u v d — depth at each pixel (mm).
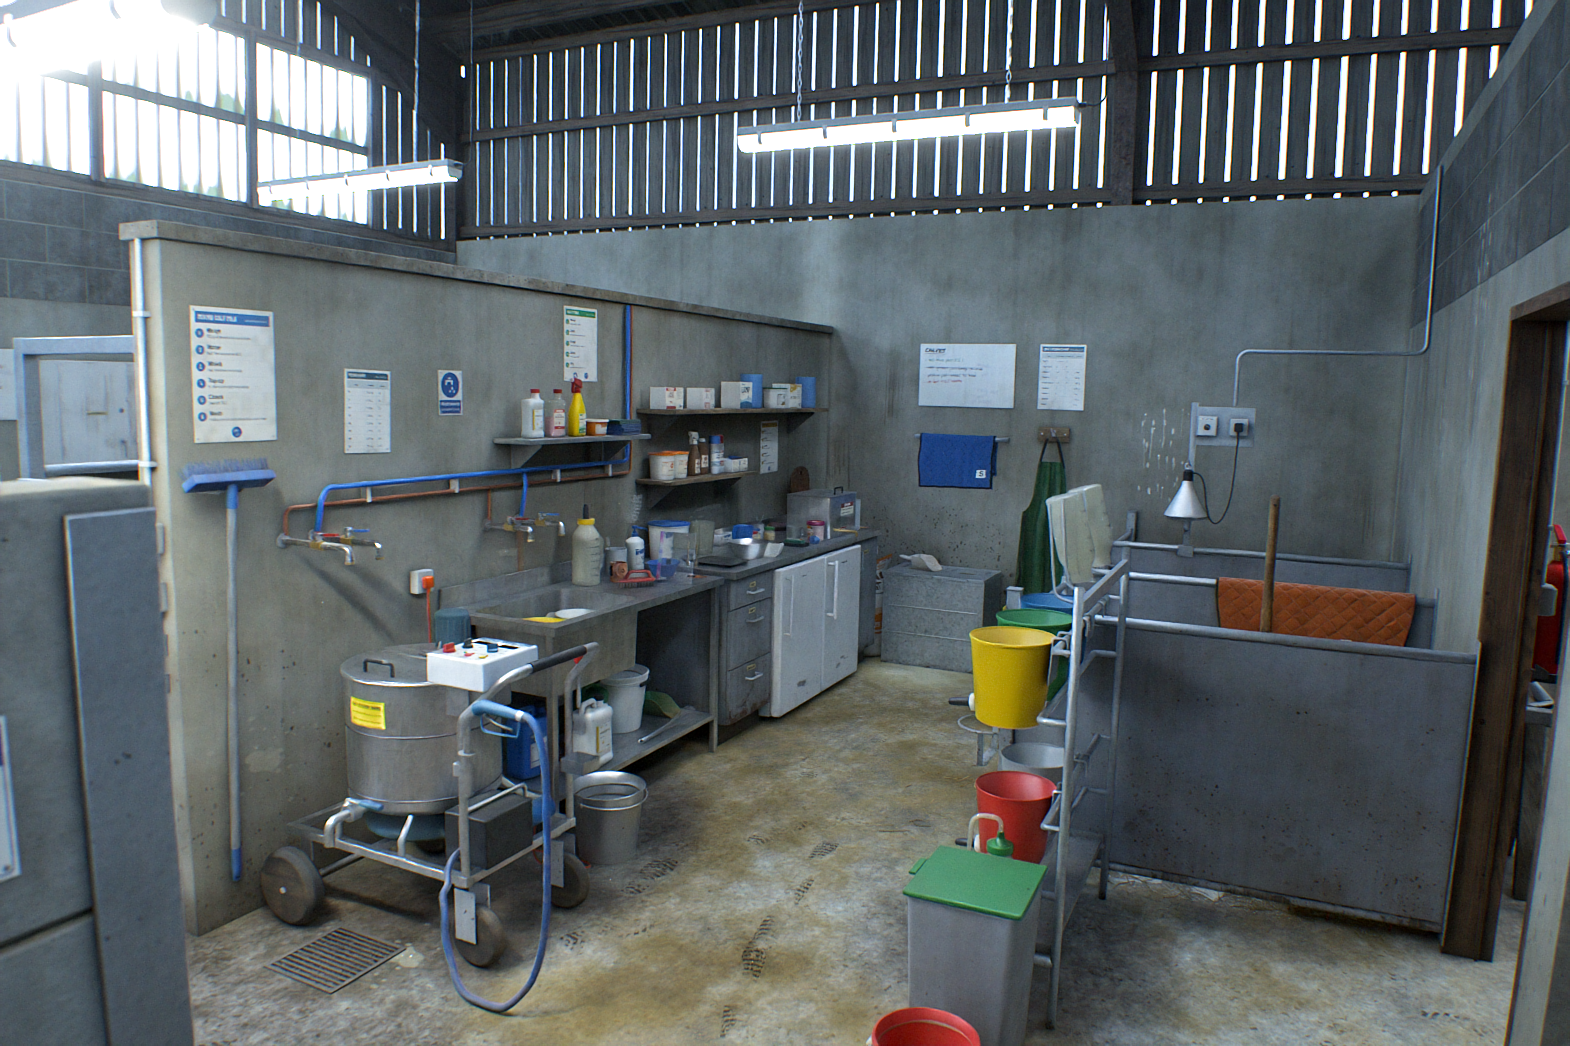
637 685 4811
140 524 1118
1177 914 3615
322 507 3563
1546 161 2729
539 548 4716
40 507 1033
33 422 3727
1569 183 2473
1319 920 3573
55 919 1070
